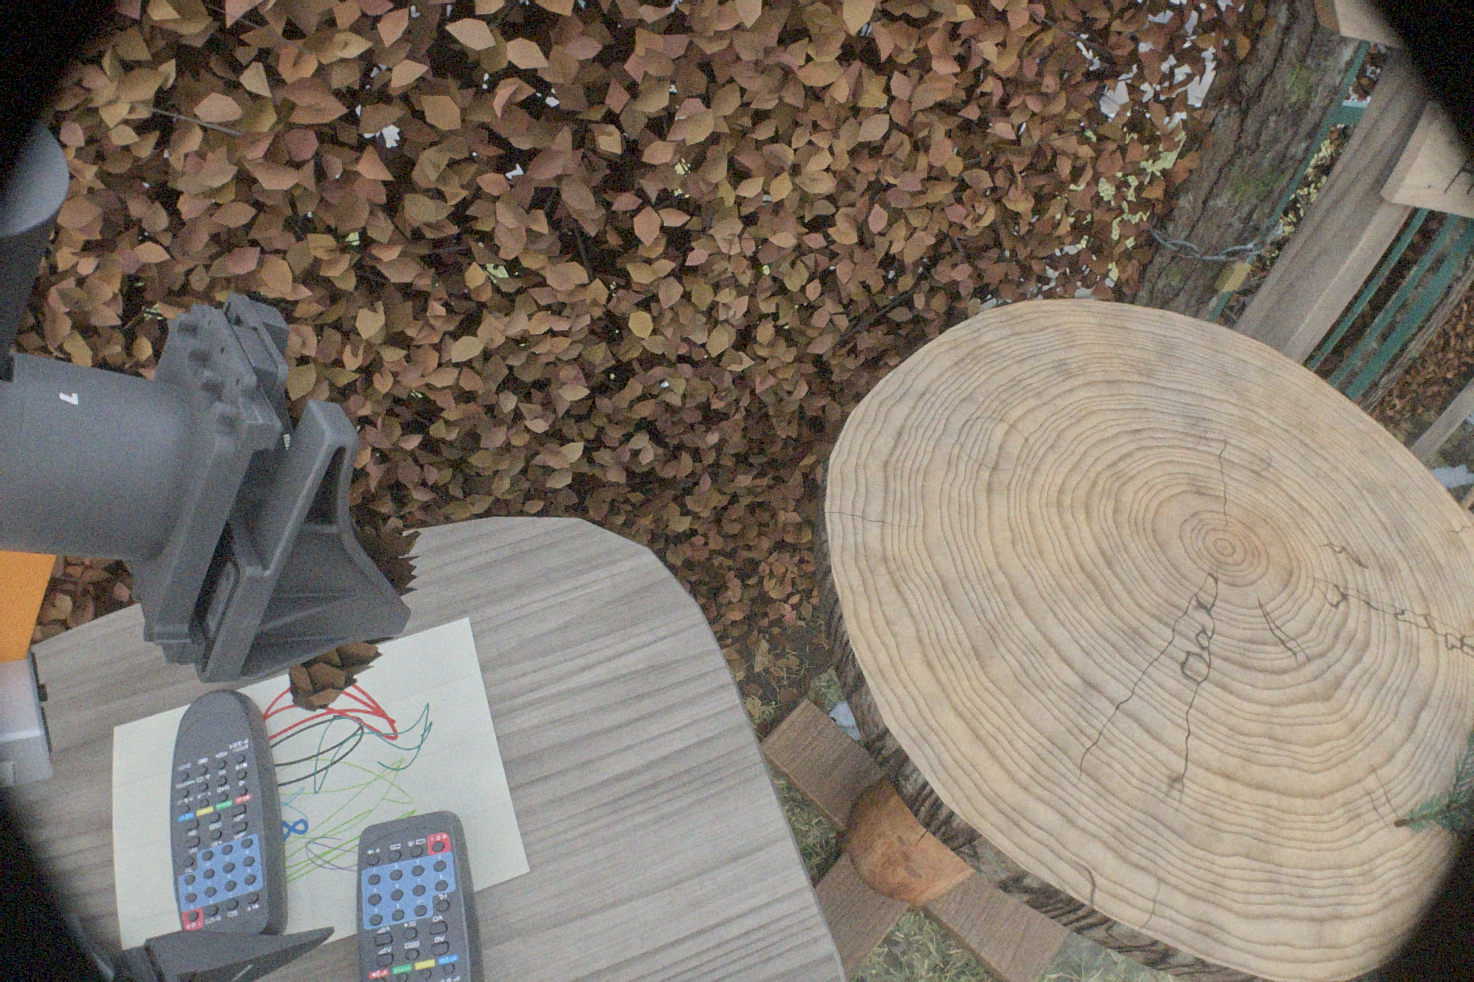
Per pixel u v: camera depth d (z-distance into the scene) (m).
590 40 0.530
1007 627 0.455
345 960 0.346
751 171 0.809
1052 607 0.466
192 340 0.200
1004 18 1.162
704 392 0.911
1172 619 0.464
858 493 0.520
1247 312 0.849
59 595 0.747
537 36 0.709
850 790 1.334
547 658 0.467
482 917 0.367
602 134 0.611
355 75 0.488
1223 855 0.366
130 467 0.175
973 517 0.511
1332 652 0.452
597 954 0.360
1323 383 0.642
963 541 0.497
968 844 0.385
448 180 0.594
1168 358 0.645
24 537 0.159
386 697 0.442
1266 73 0.791
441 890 0.352
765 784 0.423
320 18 0.531
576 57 0.532
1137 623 0.461
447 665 0.458
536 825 0.401
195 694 0.432
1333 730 0.415
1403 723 0.418
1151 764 0.400
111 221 0.559
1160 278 1.052
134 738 0.408
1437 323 1.545
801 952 0.366
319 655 0.272
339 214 0.567
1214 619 0.466
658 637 0.481
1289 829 0.375
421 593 0.492
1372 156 0.641
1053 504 0.523
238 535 0.204
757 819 0.410
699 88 0.590
